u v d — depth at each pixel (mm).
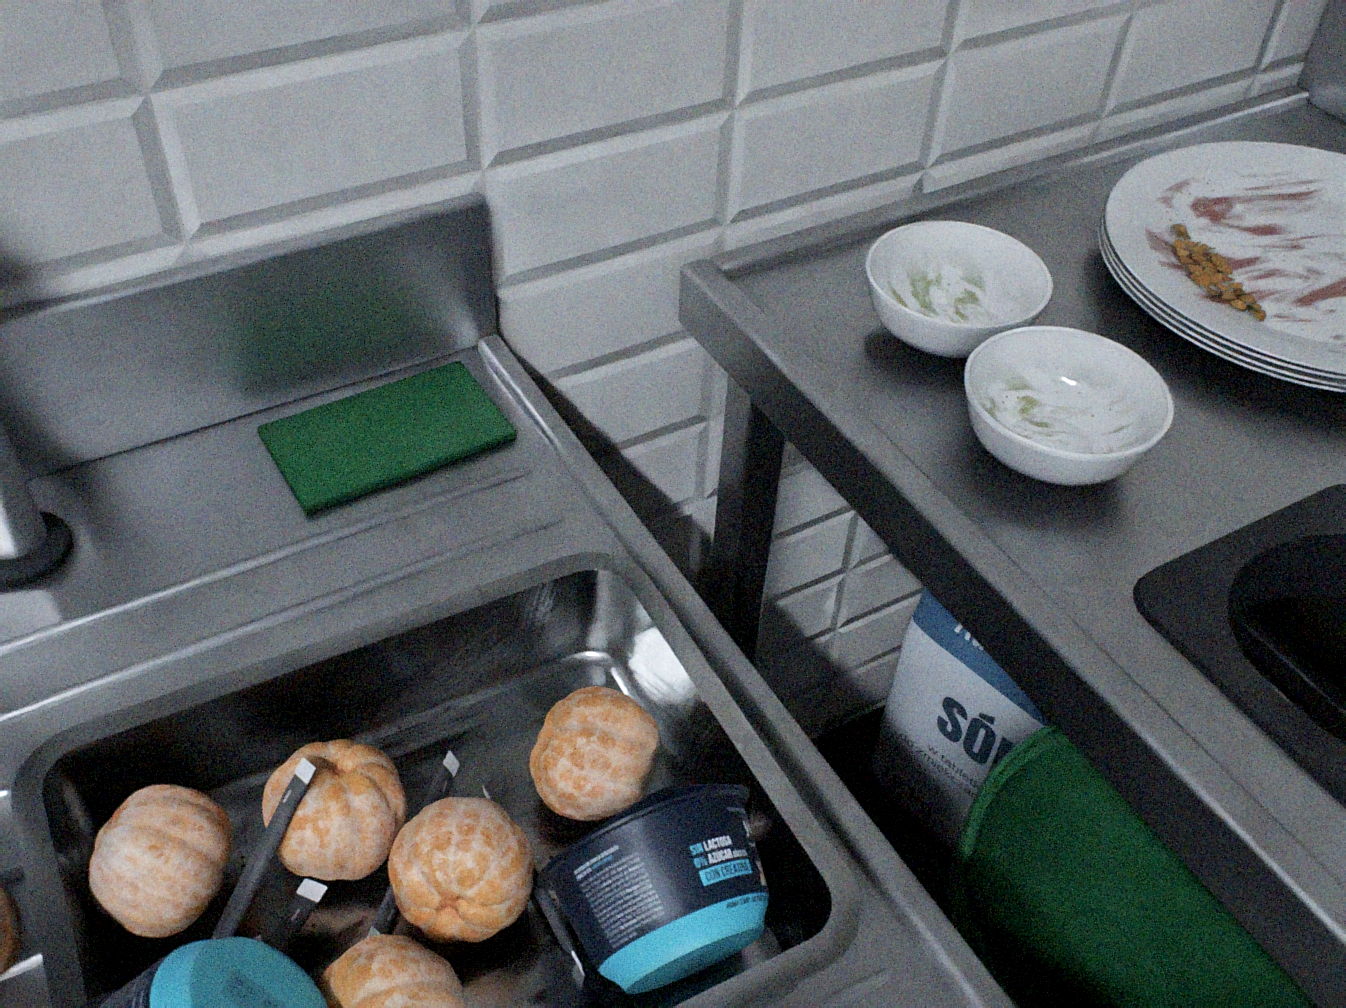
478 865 584
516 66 852
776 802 613
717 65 933
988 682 1460
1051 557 832
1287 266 1042
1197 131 1227
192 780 668
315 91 794
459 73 835
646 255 1013
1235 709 752
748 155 1001
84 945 566
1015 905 1322
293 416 887
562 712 650
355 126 822
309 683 667
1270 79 1278
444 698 721
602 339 1046
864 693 1672
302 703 673
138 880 580
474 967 617
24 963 613
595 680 740
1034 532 848
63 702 723
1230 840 687
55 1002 532
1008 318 988
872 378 955
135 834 583
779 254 1049
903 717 1599
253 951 531
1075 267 1068
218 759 668
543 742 659
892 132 1063
